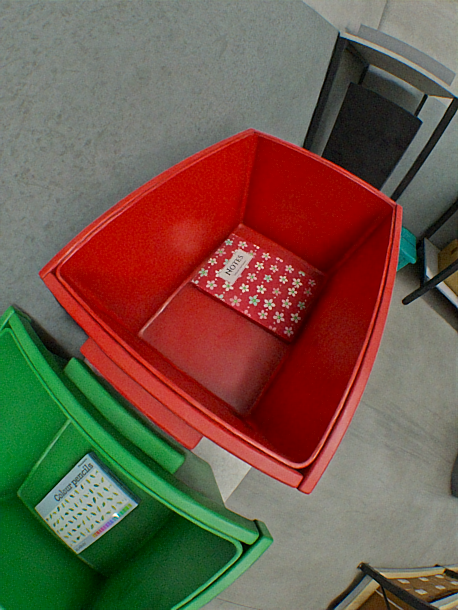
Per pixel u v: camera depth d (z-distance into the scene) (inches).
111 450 4.28
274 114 15.34
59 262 6.57
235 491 28.05
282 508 26.72
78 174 6.46
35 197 5.42
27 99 2.91
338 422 5.05
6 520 4.50
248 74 9.40
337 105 29.11
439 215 42.15
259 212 17.02
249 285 15.84
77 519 7.33
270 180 14.19
